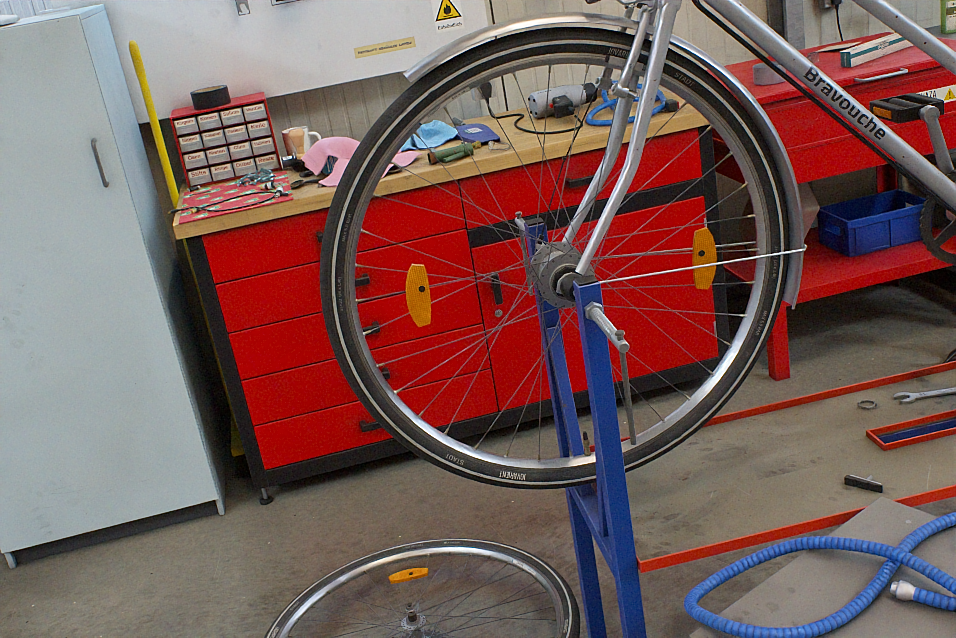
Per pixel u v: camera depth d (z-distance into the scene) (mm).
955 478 1587
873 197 3471
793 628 1269
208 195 2940
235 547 2845
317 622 2473
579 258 1489
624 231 2983
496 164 2820
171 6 3065
